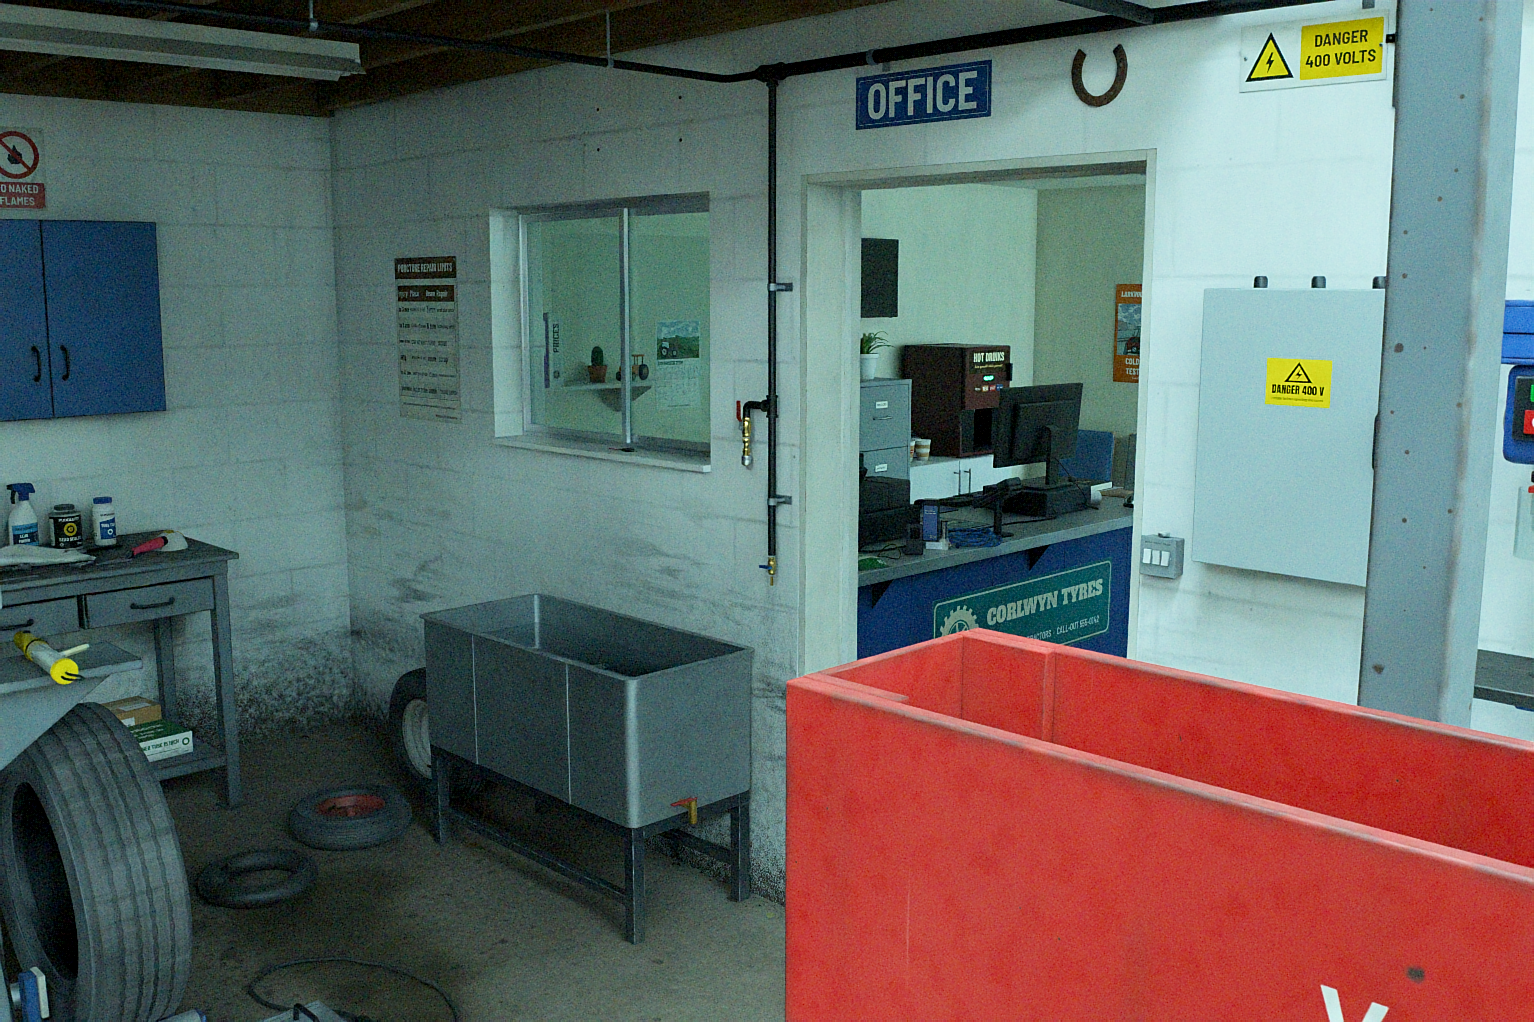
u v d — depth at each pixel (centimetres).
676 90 401.0
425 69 478.6
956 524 494.7
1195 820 43.5
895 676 60.1
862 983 54.8
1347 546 264.0
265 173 529.6
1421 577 75.3
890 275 777.3
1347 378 260.4
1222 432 279.9
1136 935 45.5
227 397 529.5
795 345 378.7
